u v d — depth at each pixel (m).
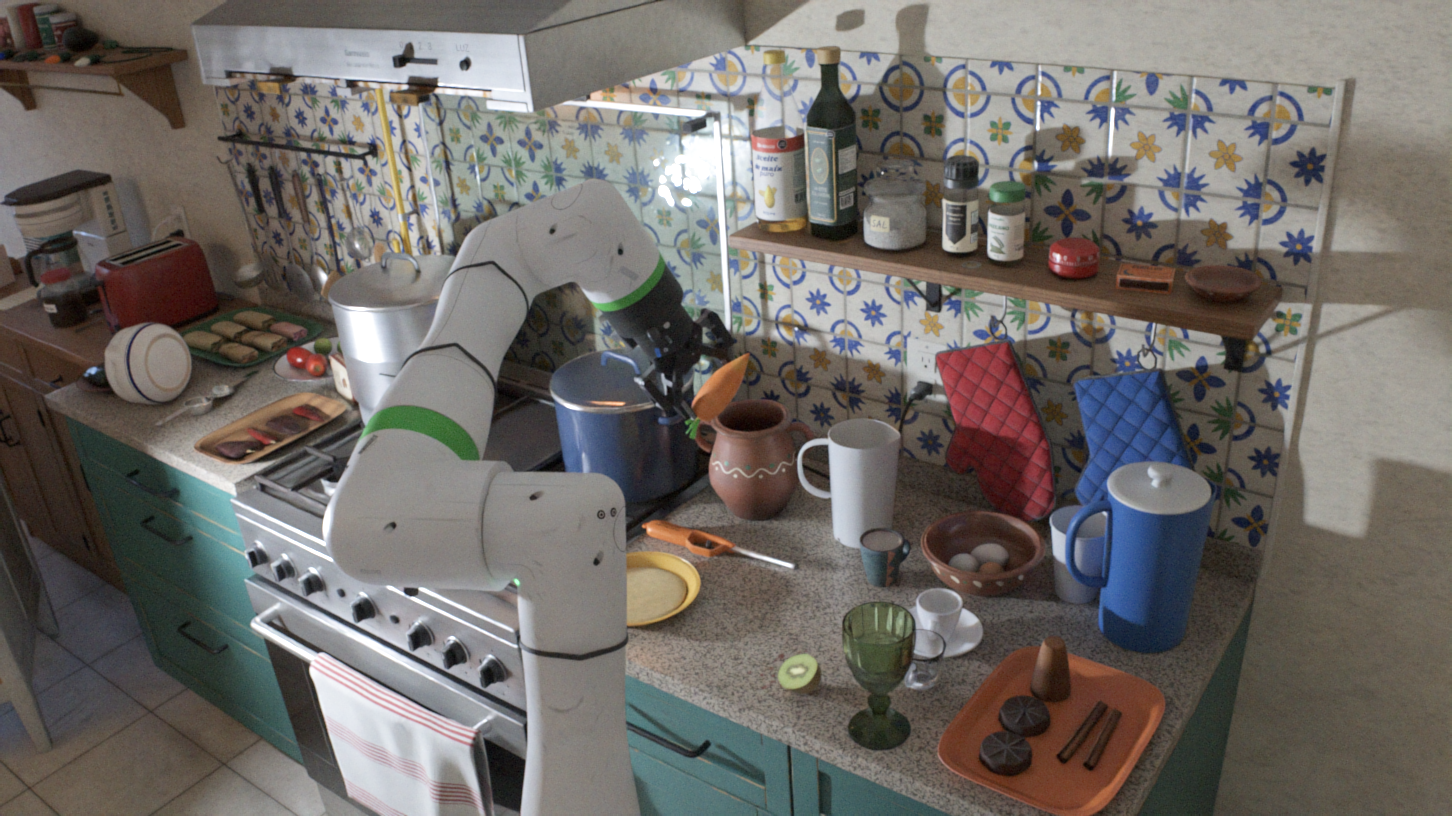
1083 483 1.735
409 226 2.558
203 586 2.581
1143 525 1.492
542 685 1.102
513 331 1.371
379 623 2.012
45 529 3.651
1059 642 1.490
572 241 1.367
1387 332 1.464
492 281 1.358
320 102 2.570
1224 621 1.628
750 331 2.100
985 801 1.369
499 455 2.169
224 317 2.937
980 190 1.723
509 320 1.357
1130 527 1.507
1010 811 1.352
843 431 1.862
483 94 1.585
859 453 1.775
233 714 2.791
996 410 1.766
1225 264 1.552
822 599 1.746
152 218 3.260
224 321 2.871
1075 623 1.652
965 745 1.449
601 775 1.112
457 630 1.860
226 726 2.951
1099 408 1.663
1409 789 1.697
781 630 1.687
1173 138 1.525
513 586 1.813
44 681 3.151
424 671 1.956
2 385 3.357
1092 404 1.668
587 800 1.105
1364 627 1.642
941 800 1.390
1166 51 1.487
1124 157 1.574
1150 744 1.429
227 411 2.472
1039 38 1.580
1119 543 1.533
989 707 1.507
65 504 3.448
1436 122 1.333
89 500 3.301
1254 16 1.406
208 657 2.749
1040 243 1.701
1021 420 1.747
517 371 2.448
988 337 1.817
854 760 1.453
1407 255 1.412
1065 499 1.849
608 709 1.114
